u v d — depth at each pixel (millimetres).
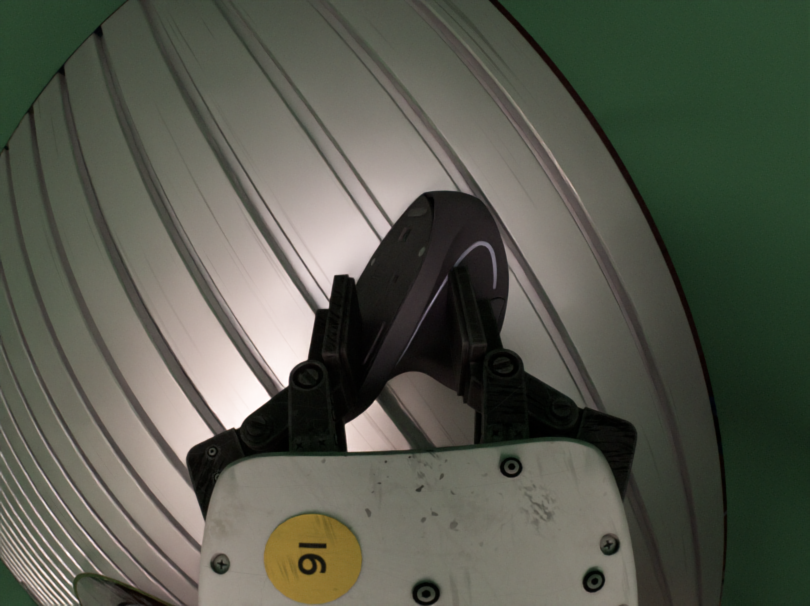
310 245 190
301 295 192
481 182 191
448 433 202
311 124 195
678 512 221
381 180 188
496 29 182
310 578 56
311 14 176
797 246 89
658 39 104
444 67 184
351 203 189
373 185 188
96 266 184
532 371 201
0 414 187
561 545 58
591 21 132
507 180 191
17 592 187
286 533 64
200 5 170
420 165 188
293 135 184
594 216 195
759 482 164
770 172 89
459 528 64
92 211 182
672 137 139
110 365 193
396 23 180
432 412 200
